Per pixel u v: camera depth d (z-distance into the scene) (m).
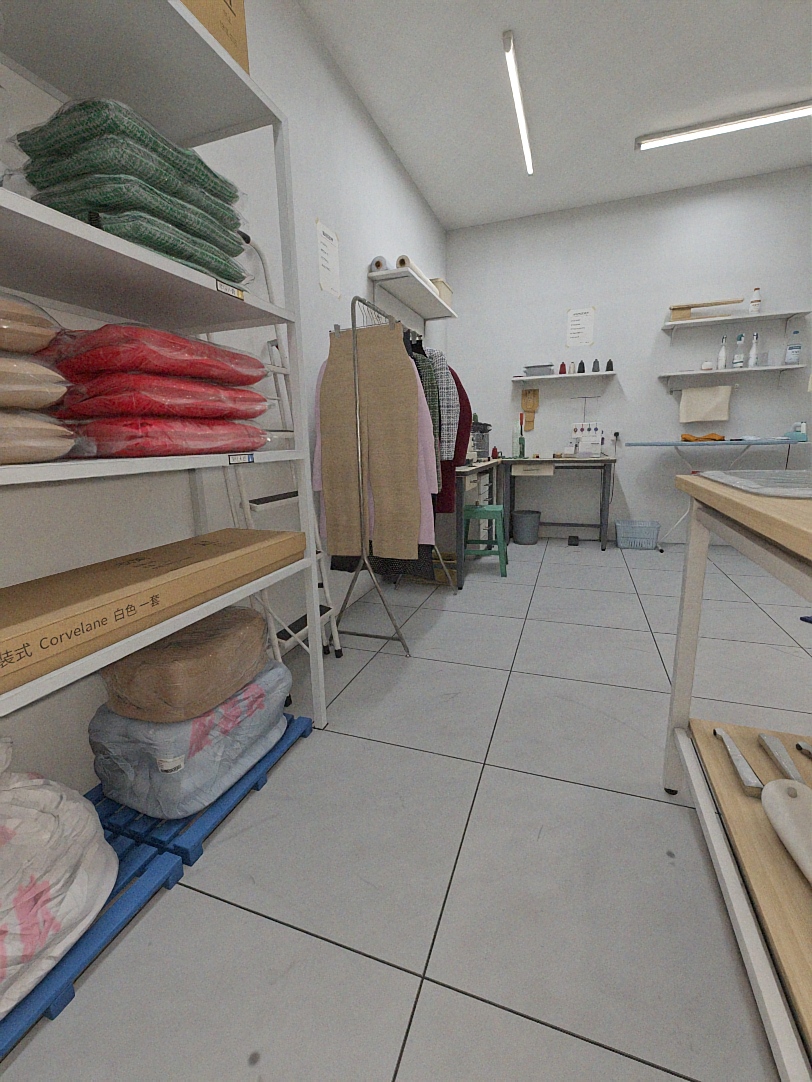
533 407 4.278
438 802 1.257
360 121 2.608
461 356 4.441
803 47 2.320
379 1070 0.726
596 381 4.094
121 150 0.907
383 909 0.974
